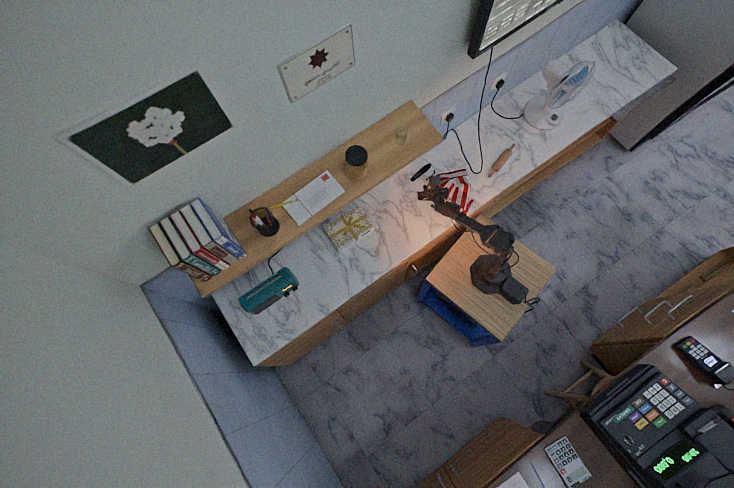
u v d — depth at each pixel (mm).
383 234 2075
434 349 2678
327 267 2030
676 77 2471
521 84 2316
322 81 1262
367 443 2526
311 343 2394
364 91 1452
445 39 1504
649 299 2748
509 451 1905
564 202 2959
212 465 1282
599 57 2355
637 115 2802
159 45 876
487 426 2541
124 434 1018
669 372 1863
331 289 1998
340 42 1175
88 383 1016
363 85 1420
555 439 1790
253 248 1523
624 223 2904
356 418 2568
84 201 1099
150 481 1005
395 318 2740
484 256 2127
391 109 1669
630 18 2496
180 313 1803
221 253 1381
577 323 2710
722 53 2261
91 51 815
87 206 1118
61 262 1239
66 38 780
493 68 1951
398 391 2608
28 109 844
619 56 2352
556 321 2716
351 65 1285
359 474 2479
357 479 2472
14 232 1064
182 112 1039
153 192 1223
